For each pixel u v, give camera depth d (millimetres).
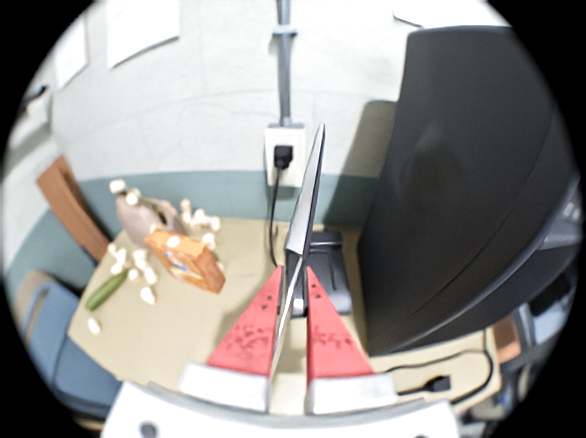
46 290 286
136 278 357
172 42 221
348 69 255
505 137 63
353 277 394
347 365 56
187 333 302
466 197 109
